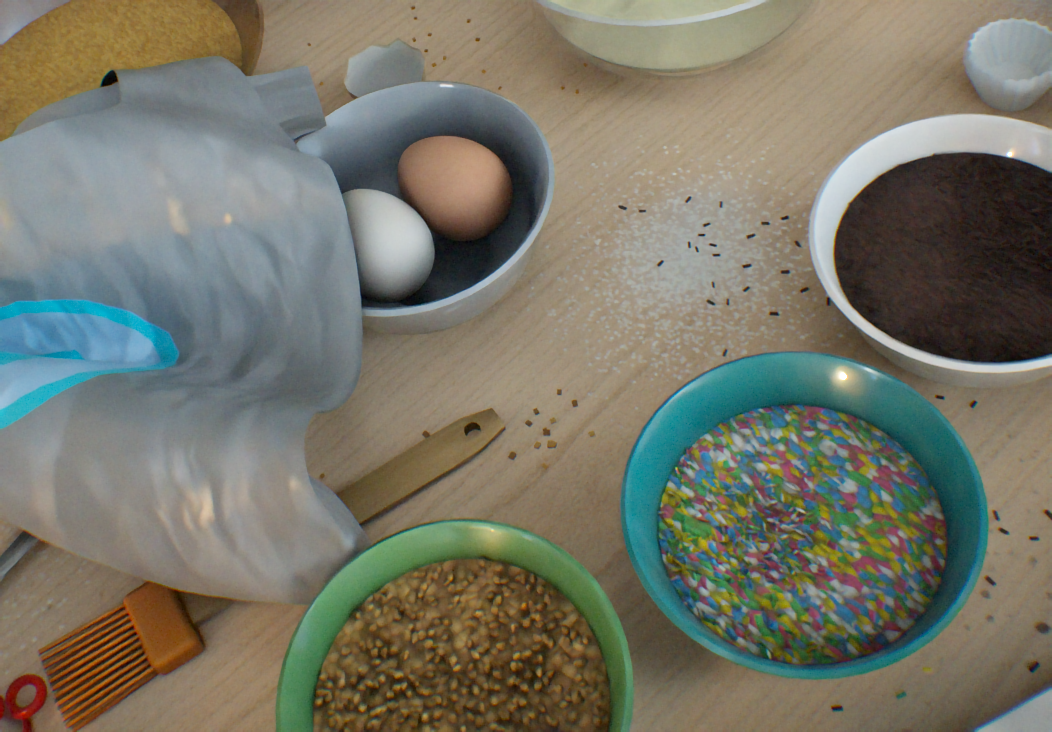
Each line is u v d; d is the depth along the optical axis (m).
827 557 0.475
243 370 0.560
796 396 0.512
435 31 0.727
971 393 0.536
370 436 0.583
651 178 0.636
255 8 0.701
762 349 0.568
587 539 0.534
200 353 0.582
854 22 0.668
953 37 0.648
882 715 0.471
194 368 0.566
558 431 0.565
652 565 0.475
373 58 0.697
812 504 0.488
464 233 0.590
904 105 0.630
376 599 0.494
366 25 0.742
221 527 0.491
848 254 0.541
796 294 0.581
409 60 0.695
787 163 0.624
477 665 0.474
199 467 0.488
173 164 0.573
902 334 0.514
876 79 0.643
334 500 0.516
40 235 0.567
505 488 0.555
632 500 0.484
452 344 0.603
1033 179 0.545
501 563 0.494
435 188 0.585
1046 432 0.520
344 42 0.738
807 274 0.586
